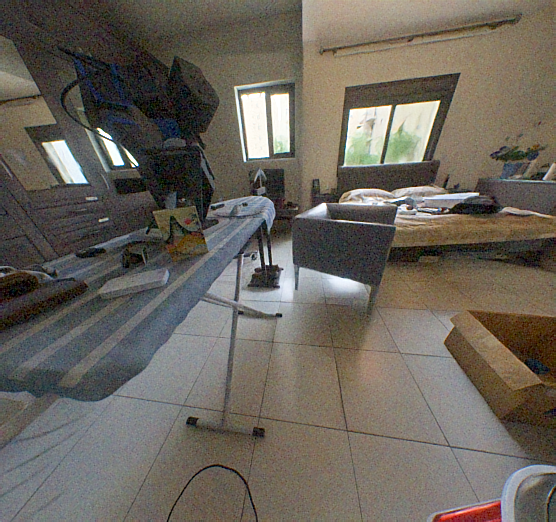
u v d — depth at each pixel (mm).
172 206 311
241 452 696
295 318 1317
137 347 157
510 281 1579
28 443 755
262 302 1502
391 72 2733
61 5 1396
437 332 1143
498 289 1491
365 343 1099
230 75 2423
